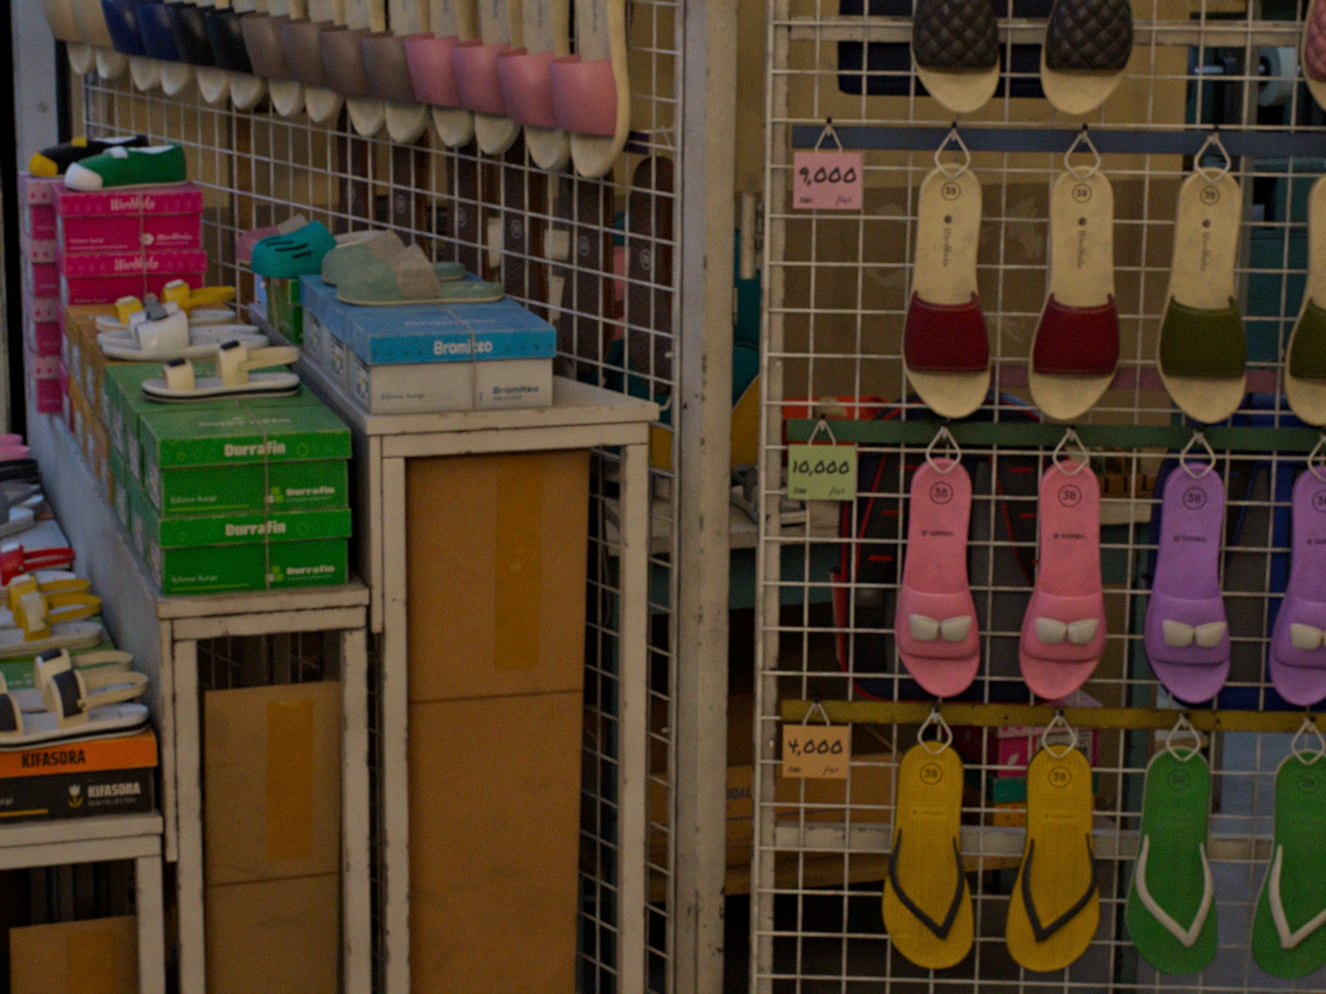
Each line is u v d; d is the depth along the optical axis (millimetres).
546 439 3212
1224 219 3140
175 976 3651
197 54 3919
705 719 3326
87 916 3888
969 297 3173
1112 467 4450
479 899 3386
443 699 3300
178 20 3912
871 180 4785
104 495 3593
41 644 3464
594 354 3493
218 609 3146
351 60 3605
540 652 3314
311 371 3436
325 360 3399
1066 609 3193
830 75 4728
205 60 3919
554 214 4648
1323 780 3271
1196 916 3278
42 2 4237
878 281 4825
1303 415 3179
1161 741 5364
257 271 3538
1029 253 4890
